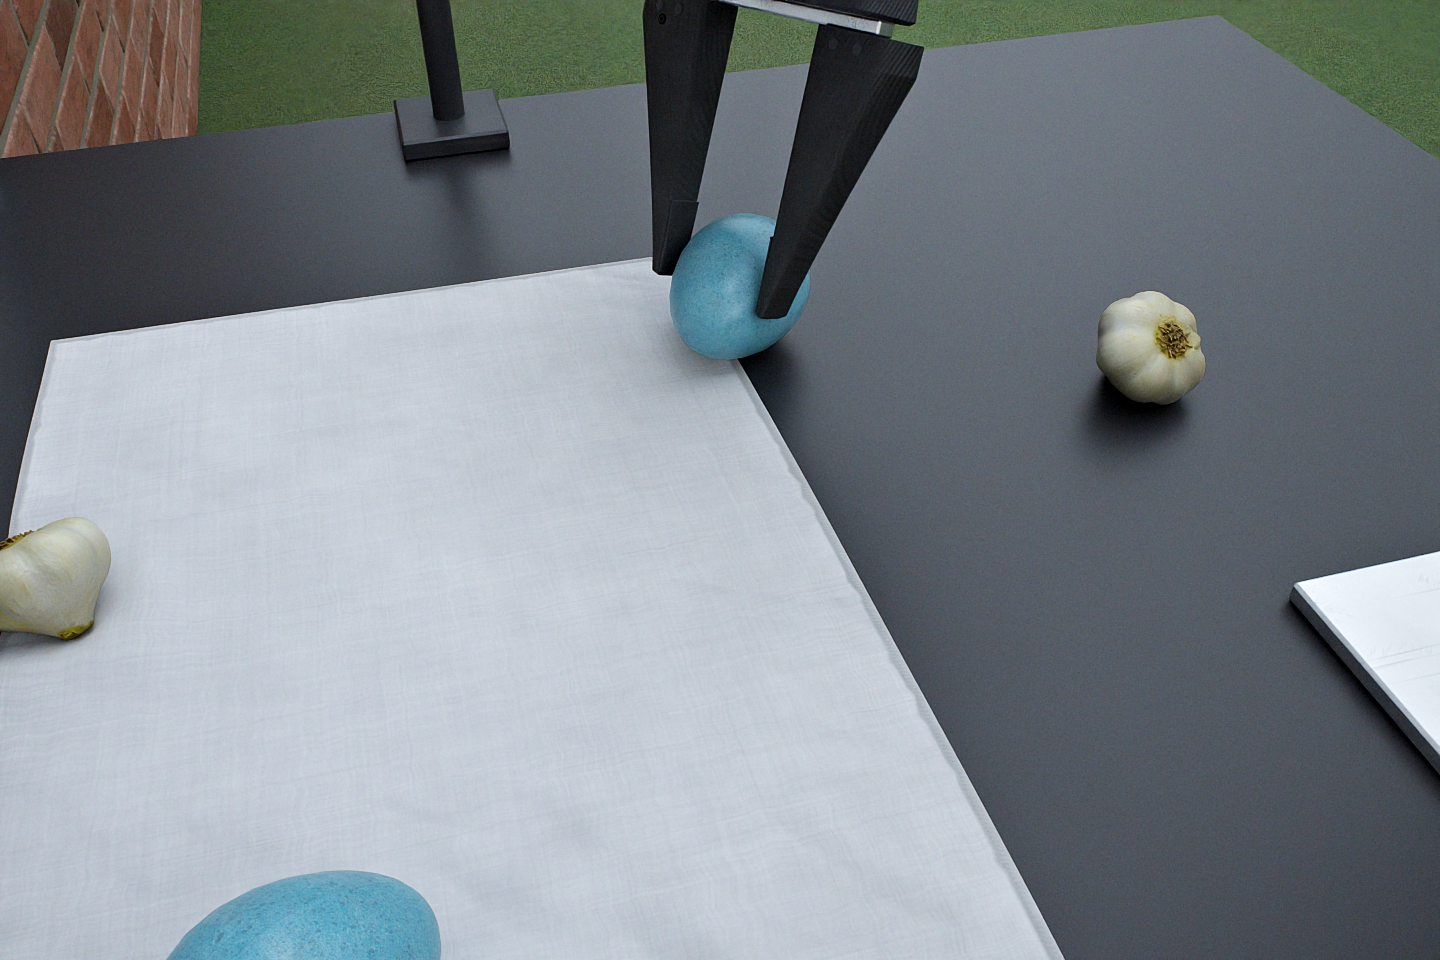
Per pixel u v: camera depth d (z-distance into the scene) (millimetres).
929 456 523
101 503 503
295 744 413
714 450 526
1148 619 454
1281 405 548
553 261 640
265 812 394
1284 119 758
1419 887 373
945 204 682
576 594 464
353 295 617
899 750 410
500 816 392
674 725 418
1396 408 546
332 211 680
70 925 365
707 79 546
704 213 676
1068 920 366
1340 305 606
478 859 381
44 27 1463
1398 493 504
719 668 437
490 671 436
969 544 484
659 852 382
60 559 426
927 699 427
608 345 583
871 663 438
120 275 632
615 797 397
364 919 310
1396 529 489
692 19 534
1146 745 412
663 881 375
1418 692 417
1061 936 362
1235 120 757
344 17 3045
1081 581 468
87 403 552
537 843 385
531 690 430
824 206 506
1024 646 445
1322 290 616
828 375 566
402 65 2830
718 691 429
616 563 476
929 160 721
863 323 597
